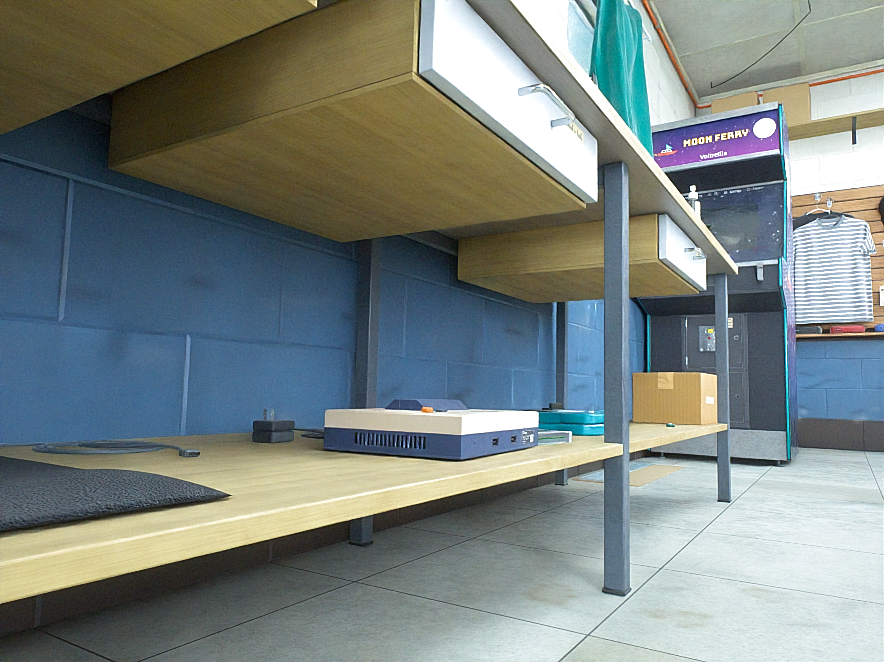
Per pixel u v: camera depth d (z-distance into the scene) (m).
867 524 1.655
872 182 4.236
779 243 3.193
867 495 2.170
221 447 0.811
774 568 1.201
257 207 1.024
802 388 4.345
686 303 3.150
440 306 1.683
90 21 0.510
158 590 0.973
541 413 1.246
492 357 1.925
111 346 0.921
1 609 0.792
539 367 2.222
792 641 0.839
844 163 4.331
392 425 0.744
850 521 1.691
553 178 0.905
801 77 4.491
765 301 2.985
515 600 0.980
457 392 1.744
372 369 1.340
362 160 0.804
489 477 0.645
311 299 1.273
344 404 1.348
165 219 1.002
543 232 1.517
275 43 0.699
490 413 0.781
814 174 4.421
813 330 4.250
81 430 0.882
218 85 0.745
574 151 0.897
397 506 0.511
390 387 1.487
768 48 4.152
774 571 1.180
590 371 2.672
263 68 0.706
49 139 0.857
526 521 1.591
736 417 3.115
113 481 0.393
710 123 3.347
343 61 0.642
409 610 0.924
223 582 1.036
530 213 1.023
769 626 0.893
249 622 0.862
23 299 0.824
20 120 0.706
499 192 0.920
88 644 0.777
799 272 4.315
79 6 0.490
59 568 0.291
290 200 0.982
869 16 3.782
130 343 0.946
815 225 4.287
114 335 0.925
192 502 0.411
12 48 0.554
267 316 1.174
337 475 0.571
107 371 0.915
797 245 4.333
